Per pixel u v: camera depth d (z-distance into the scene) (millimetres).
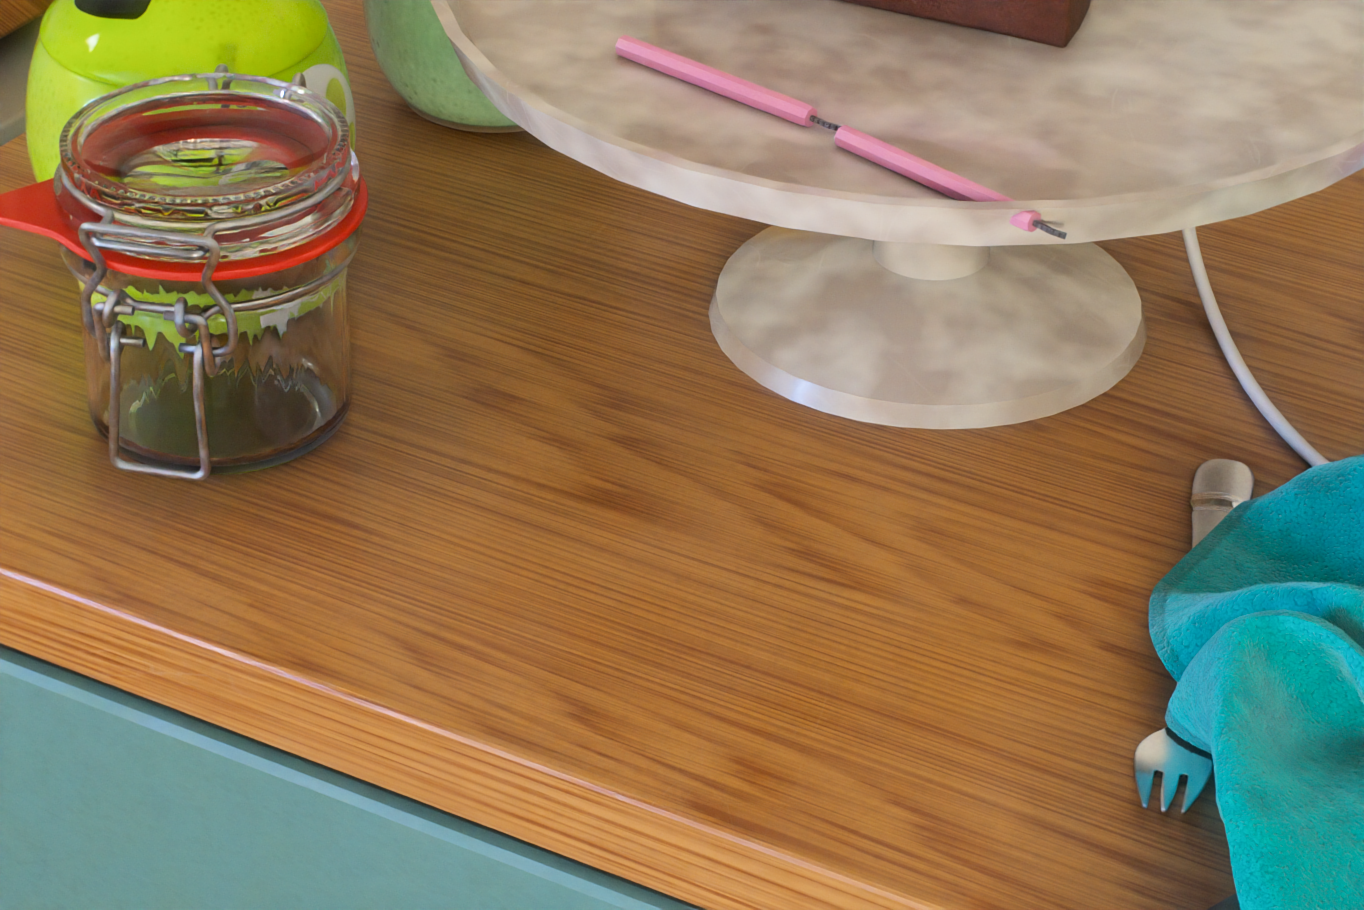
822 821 810
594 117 883
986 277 983
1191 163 868
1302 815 773
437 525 910
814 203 841
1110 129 882
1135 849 803
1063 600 886
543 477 929
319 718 856
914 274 980
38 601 889
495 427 950
